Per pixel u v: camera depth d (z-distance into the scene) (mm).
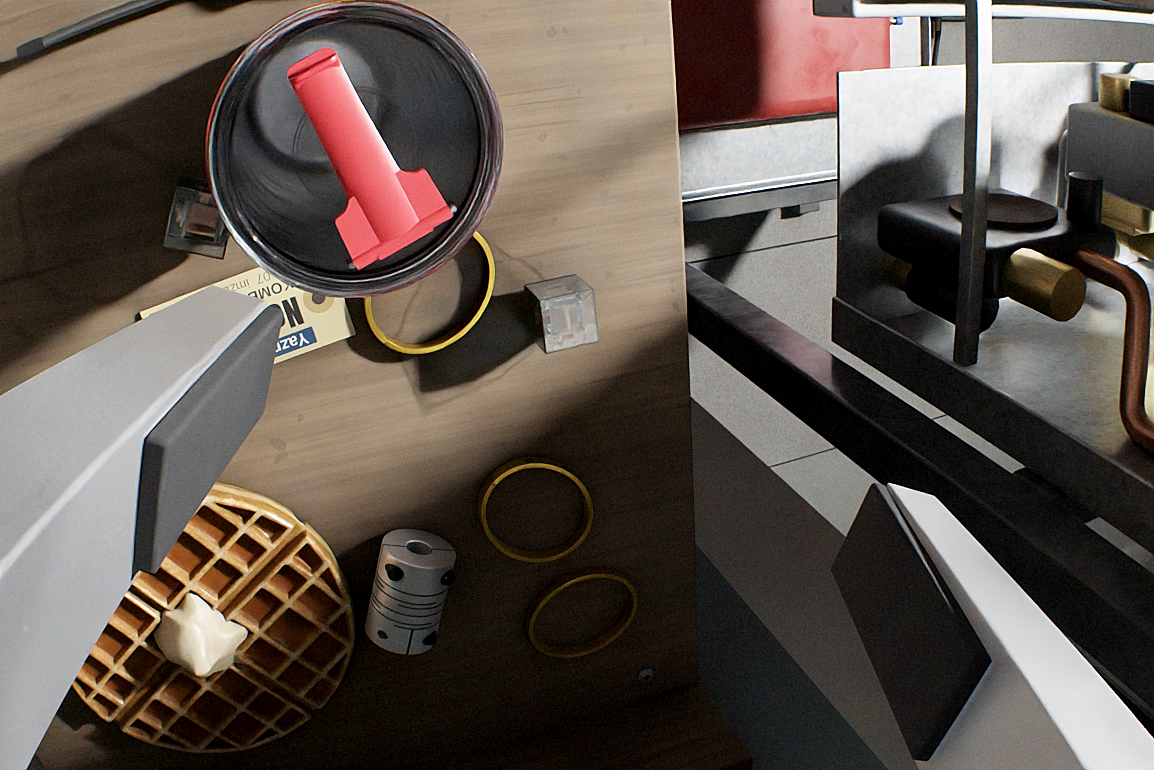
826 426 664
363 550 507
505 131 449
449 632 547
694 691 627
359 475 490
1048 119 724
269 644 494
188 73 385
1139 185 586
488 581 543
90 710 481
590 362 513
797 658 676
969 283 562
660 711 613
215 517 456
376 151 263
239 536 459
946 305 654
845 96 649
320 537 489
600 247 490
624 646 600
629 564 575
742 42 1022
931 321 729
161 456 63
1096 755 59
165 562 451
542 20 434
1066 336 684
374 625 493
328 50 248
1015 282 547
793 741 601
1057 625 461
